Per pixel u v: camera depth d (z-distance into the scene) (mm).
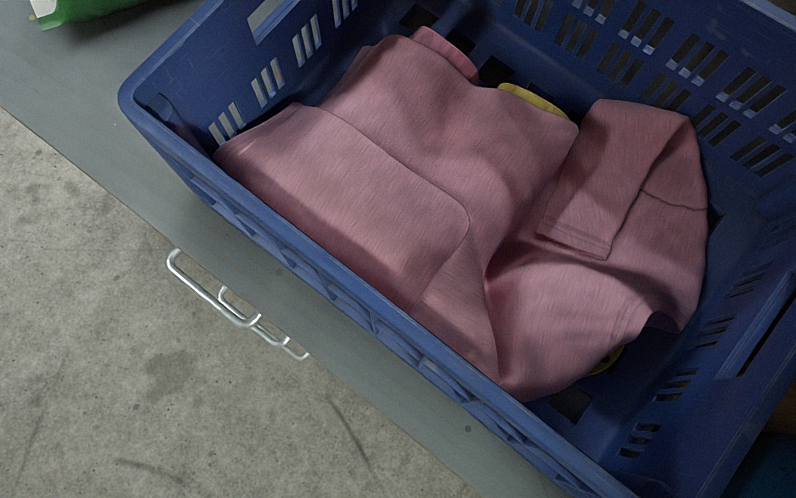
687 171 540
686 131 524
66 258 1291
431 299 432
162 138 379
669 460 383
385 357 515
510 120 490
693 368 452
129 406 1219
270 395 1226
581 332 446
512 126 488
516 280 473
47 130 563
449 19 582
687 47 589
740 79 581
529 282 463
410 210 471
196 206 547
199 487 1184
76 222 1310
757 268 483
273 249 513
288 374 1236
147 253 1295
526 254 512
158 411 1217
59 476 1188
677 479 359
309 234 480
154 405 1220
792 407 624
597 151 538
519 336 441
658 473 384
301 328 521
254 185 485
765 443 712
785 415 650
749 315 428
